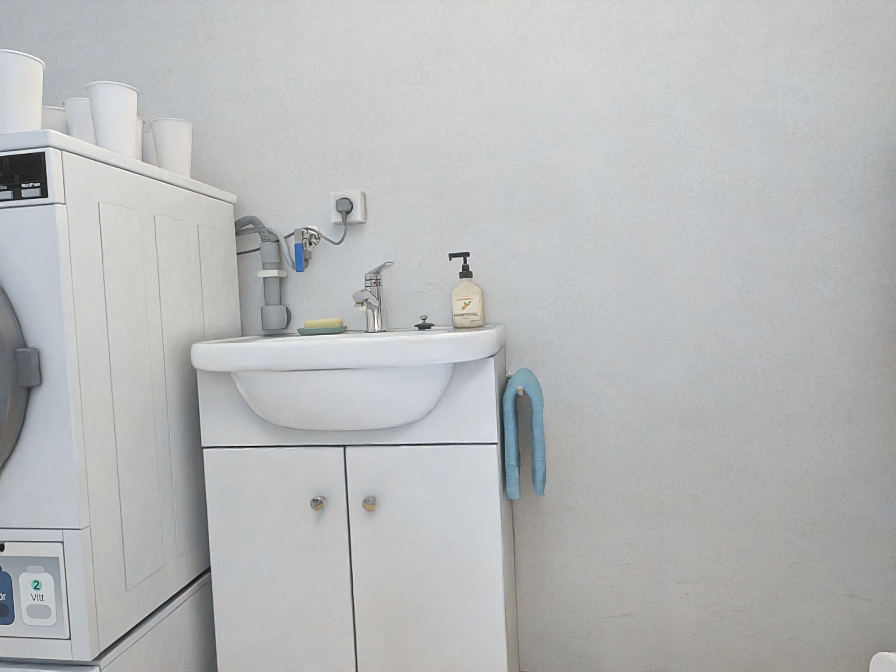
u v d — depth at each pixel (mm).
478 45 1454
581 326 1448
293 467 1218
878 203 1335
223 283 1431
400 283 1512
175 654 1197
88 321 1005
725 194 1383
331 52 1511
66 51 1624
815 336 1369
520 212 1458
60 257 954
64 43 1624
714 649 1437
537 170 1446
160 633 1154
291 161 1541
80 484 973
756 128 1366
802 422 1382
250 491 1235
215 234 1405
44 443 973
